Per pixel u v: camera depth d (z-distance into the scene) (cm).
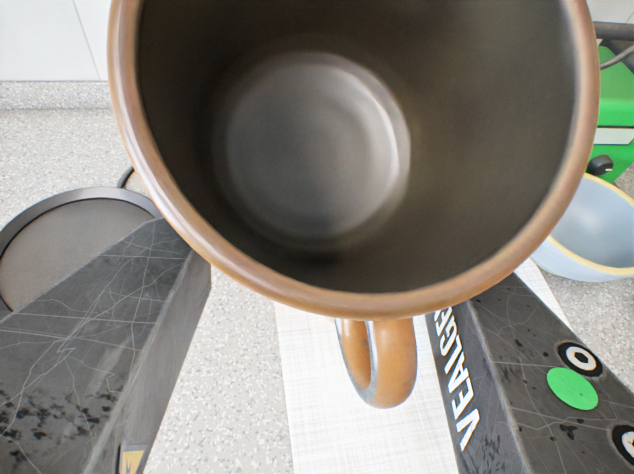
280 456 34.3
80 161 51.6
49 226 43.5
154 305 8.1
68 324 7.5
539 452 6.6
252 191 15.1
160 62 9.1
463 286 8.1
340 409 36.9
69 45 50.9
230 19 11.9
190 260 9.4
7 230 42.2
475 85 12.1
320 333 41.0
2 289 38.9
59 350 7.1
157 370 8.0
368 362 12.1
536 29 9.6
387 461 34.7
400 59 14.3
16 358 6.9
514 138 10.7
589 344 43.6
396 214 15.2
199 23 10.7
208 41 11.7
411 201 15.0
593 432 7.0
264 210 15.1
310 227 15.4
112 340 7.4
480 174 11.8
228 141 14.8
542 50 9.7
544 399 7.4
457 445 8.9
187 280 9.3
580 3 8.7
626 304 47.2
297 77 15.4
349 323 12.9
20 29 48.5
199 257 10.2
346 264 13.3
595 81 8.7
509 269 8.2
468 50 11.9
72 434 6.0
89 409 6.3
